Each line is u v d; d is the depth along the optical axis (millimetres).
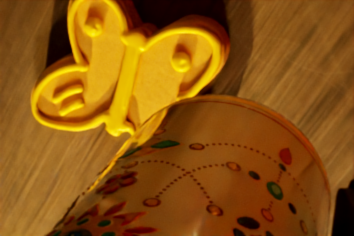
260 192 107
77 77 295
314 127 283
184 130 120
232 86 288
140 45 279
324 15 267
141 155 114
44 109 305
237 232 96
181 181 103
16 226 344
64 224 99
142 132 127
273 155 118
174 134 119
